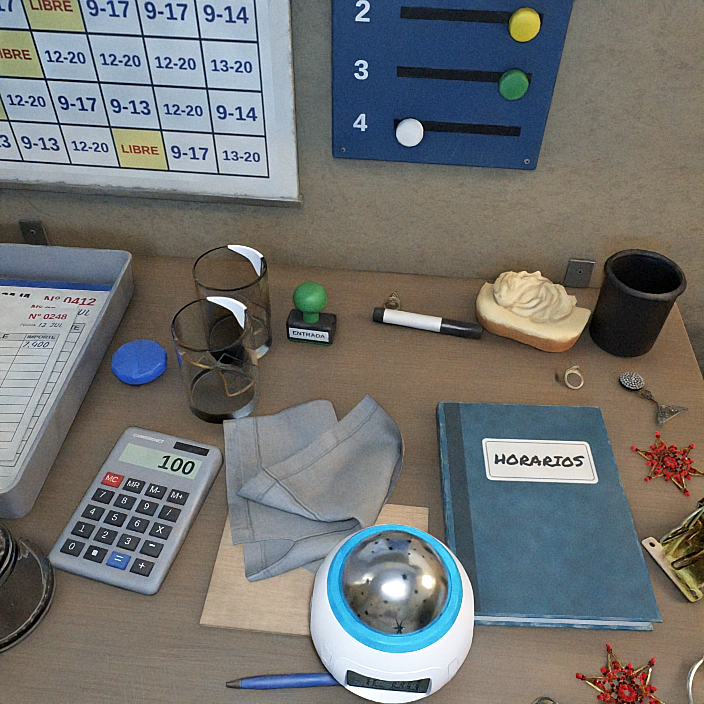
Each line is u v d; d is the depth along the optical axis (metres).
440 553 0.484
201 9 0.659
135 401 0.716
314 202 0.815
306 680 0.514
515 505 0.612
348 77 0.690
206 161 0.775
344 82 0.694
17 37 0.697
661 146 0.724
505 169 0.760
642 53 0.661
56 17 0.679
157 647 0.539
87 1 0.665
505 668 0.531
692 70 0.667
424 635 0.443
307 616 0.553
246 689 0.518
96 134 0.765
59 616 0.555
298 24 0.674
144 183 0.804
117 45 0.692
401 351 0.773
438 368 0.755
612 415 0.711
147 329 0.793
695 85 0.676
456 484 0.627
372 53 0.671
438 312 0.820
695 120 0.701
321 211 0.823
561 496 0.619
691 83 0.676
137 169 0.791
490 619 0.553
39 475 0.626
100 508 0.606
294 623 0.549
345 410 0.711
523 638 0.547
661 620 0.541
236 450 0.668
